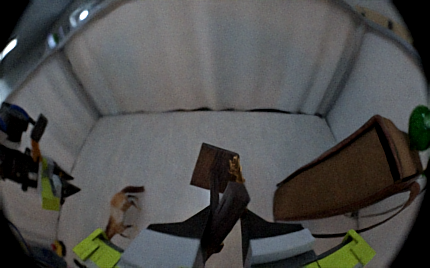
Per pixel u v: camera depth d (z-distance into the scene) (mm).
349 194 89
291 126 527
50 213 189
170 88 545
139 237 50
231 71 465
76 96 471
